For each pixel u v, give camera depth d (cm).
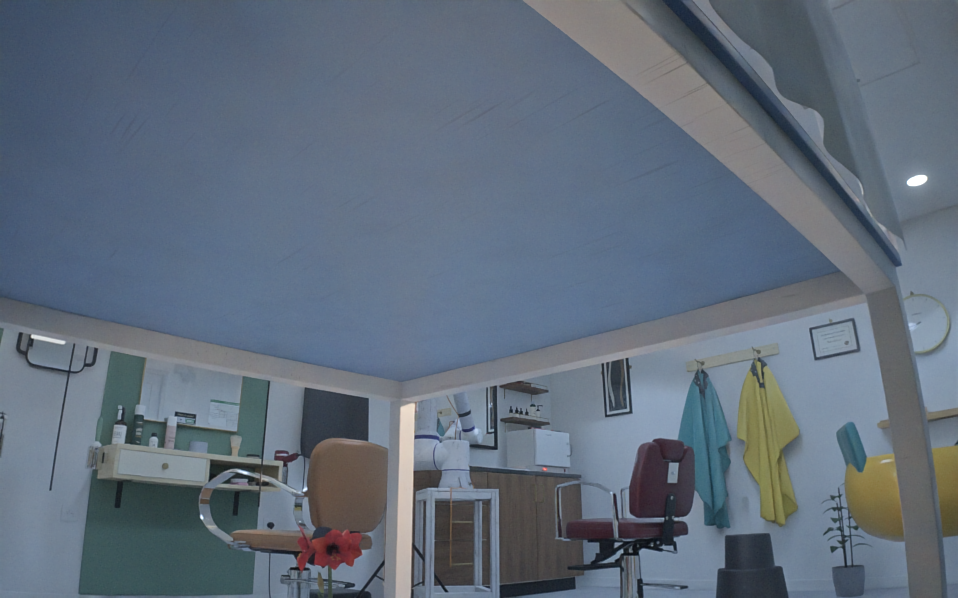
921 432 83.3
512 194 77.1
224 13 49.0
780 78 61.7
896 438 85.8
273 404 386.5
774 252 92.0
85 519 297.2
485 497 345.6
